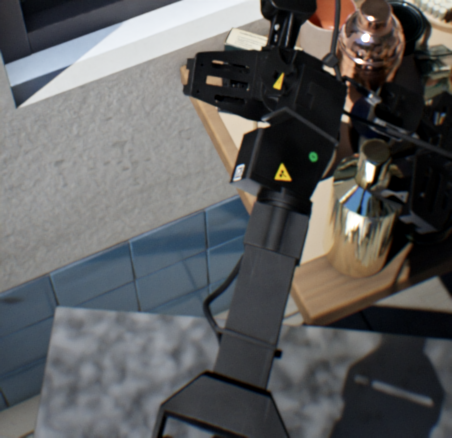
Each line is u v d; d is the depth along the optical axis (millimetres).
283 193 812
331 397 1207
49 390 1227
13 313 1888
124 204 1783
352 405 1201
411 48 1520
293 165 822
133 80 1535
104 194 1733
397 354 1234
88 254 1856
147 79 1547
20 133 1516
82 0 1526
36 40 1510
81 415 1208
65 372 1239
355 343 1244
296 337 1251
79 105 1525
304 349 1242
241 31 1462
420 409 1195
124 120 1600
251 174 809
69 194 1689
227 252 2069
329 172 1415
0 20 1447
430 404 1198
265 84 901
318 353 1239
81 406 1214
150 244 1914
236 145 1449
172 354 1246
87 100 1524
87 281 1917
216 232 1988
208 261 2065
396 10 1548
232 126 1469
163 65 1538
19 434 2134
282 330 1257
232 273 836
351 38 1358
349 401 1203
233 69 976
